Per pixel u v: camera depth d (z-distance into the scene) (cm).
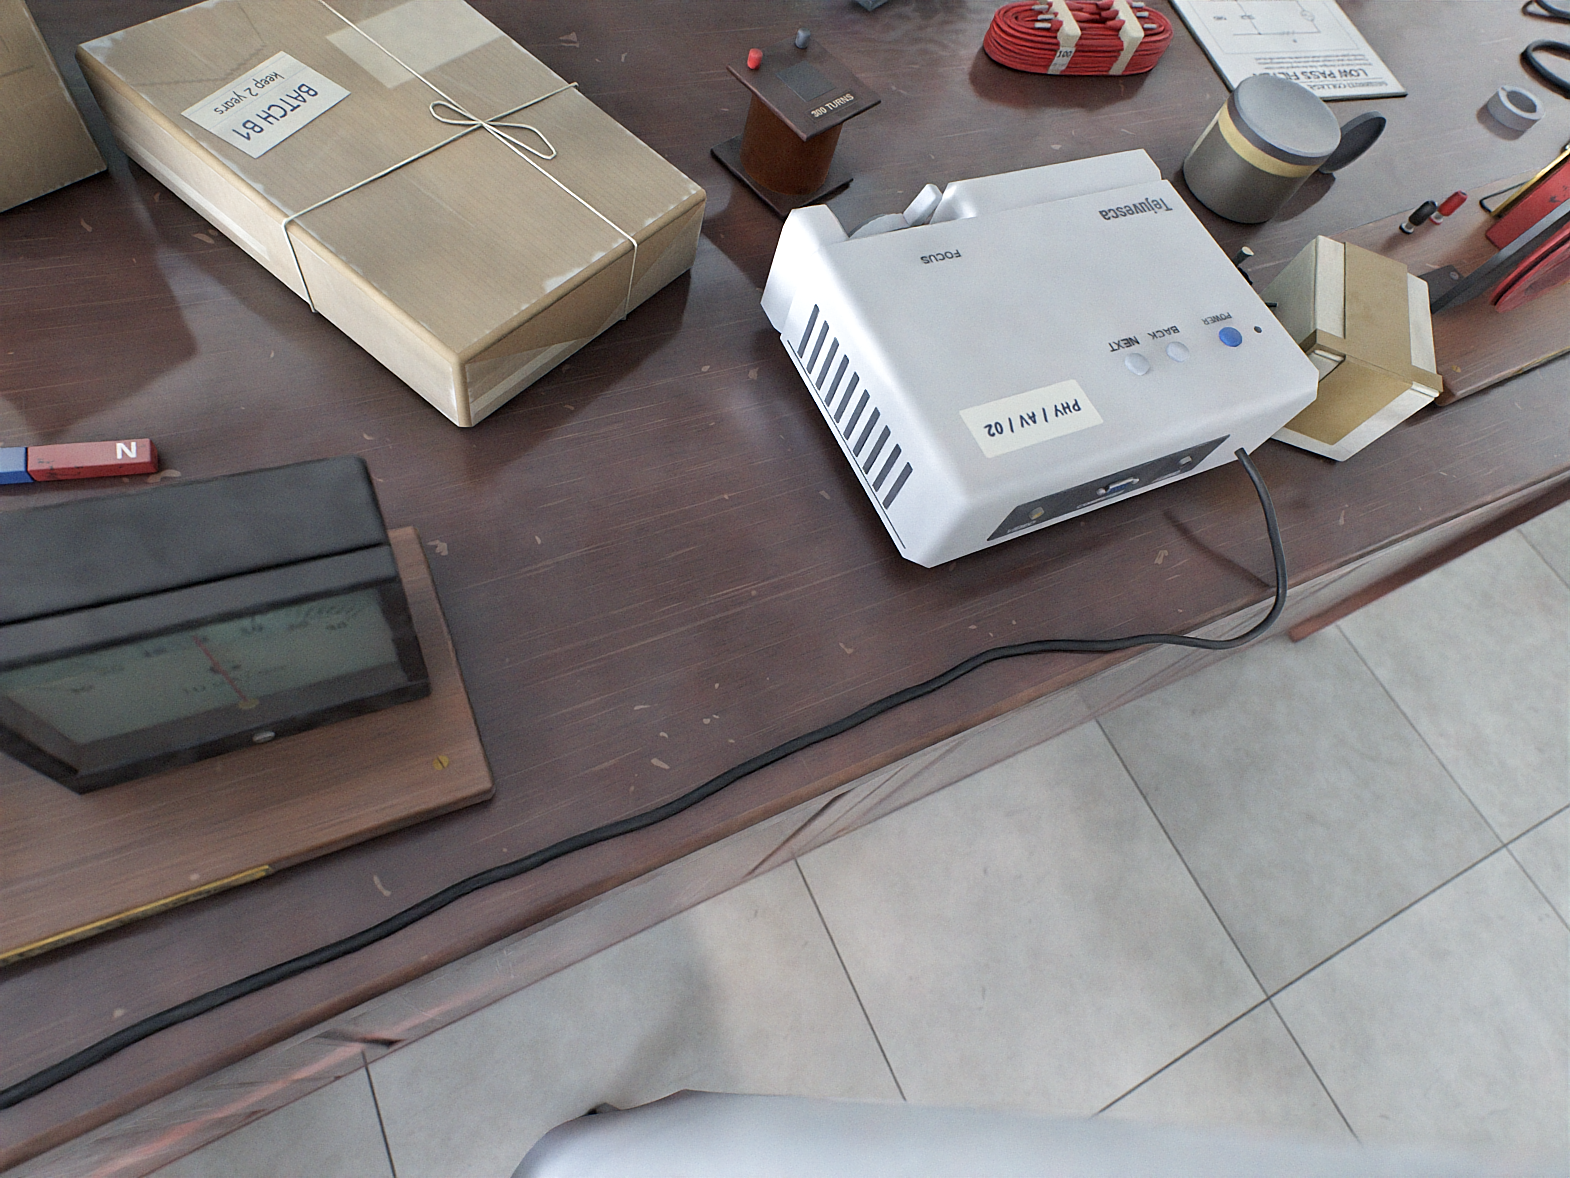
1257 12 96.8
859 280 53.5
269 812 41.0
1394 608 189.1
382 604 35.1
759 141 66.2
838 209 70.3
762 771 49.3
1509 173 94.1
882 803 112.0
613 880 45.5
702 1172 24.2
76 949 39.3
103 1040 37.8
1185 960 145.7
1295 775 165.8
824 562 56.1
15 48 48.8
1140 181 64.4
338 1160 110.7
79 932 38.0
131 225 55.2
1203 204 81.1
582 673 49.4
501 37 60.0
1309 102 78.5
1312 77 93.6
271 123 52.4
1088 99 84.1
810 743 50.2
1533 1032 154.4
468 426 53.7
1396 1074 145.7
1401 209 87.4
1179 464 58.3
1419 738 175.8
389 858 43.3
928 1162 15.8
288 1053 66.8
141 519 32.3
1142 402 54.5
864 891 138.6
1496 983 156.7
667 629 51.7
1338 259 67.3
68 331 51.3
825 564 56.0
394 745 43.4
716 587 53.6
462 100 56.8
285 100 53.4
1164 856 152.8
